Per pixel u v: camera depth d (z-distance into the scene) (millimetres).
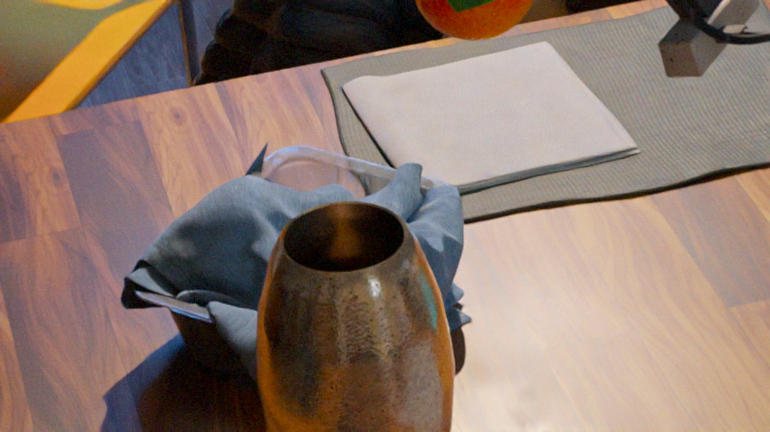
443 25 1488
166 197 1917
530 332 1730
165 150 1979
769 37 1368
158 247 1693
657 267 1789
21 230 1889
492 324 1741
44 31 2566
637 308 1746
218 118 2018
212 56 2283
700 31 1388
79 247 1863
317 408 1405
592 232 1835
